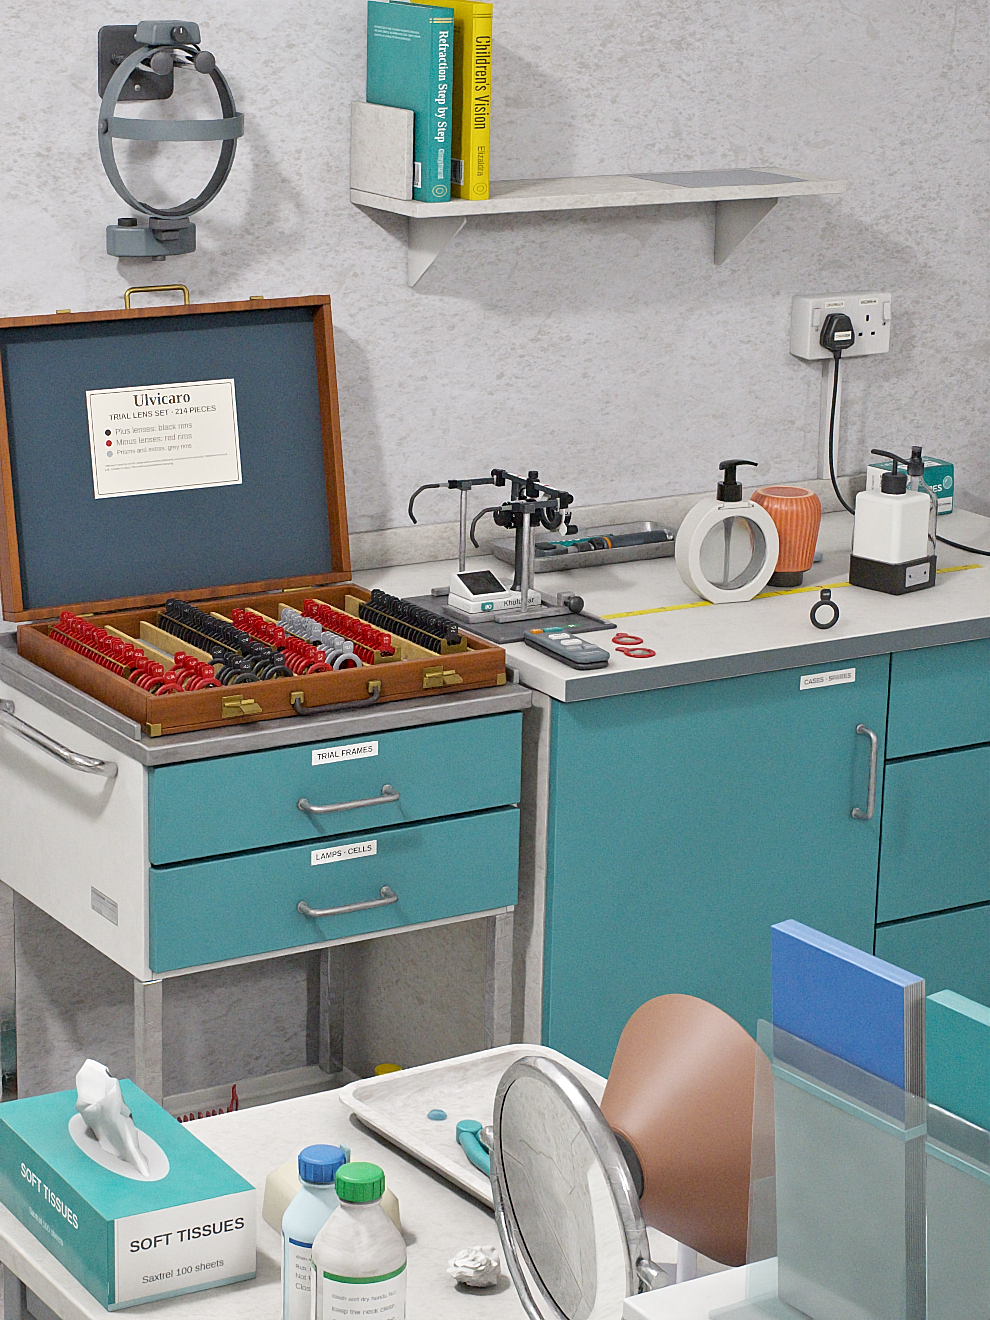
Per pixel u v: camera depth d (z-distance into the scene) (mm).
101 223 3881
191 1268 2252
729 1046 2176
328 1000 4193
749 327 4446
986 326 4677
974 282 4645
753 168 4366
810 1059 1591
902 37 4469
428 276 4147
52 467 3821
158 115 3888
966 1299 1529
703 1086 2169
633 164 4277
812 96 4409
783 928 1590
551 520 3982
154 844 3499
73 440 3834
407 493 4209
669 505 4424
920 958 4134
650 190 4098
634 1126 2172
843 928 4048
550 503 3915
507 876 3766
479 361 4220
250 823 3557
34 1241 2331
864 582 4144
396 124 3933
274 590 4135
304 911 3606
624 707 3777
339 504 3998
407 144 3922
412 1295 2261
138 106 3871
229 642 3692
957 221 4601
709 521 4014
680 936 3907
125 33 3832
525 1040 3879
